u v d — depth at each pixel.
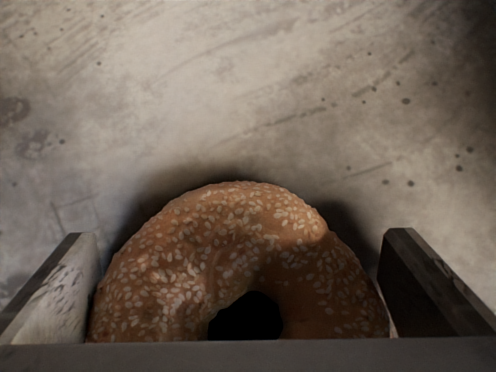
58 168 0.154
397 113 0.159
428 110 0.159
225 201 0.123
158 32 0.171
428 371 0.060
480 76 0.163
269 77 0.164
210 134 0.157
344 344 0.065
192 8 0.174
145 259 0.117
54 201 0.150
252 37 0.169
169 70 0.165
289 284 0.122
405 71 0.164
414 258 0.110
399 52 0.167
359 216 0.147
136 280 0.115
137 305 0.112
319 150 0.155
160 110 0.160
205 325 0.123
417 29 0.170
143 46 0.169
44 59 0.167
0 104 0.162
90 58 0.167
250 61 0.166
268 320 0.137
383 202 0.149
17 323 0.086
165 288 0.115
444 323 0.091
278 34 0.170
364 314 0.116
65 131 0.158
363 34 0.169
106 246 0.145
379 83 0.163
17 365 0.062
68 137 0.157
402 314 0.114
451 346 0.064
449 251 0.143
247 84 0.163
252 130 0.157
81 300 0.117
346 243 0.145
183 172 0.153
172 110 0.160
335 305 0.117
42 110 0.161
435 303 0.095
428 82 0.163
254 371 0.061
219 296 0.121
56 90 0.163
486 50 0.167
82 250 0.118
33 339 0.090
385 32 0.170
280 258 0.121
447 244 0.144
